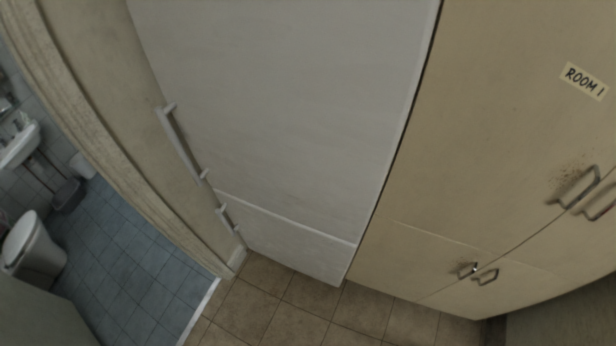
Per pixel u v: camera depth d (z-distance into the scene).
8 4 0.107
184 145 0.660
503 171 0.324
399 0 0.188
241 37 0.298
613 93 0.139
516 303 0.634
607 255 0.287
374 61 0.255
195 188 0.771
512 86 0.227
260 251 1.222
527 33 0.172
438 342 0.963
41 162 1.291
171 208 0.681
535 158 0.275
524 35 0.176
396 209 0.533
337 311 1.109
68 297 1.015
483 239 0.471
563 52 0.158
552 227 0.340
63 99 0.278
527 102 0.229
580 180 0.245
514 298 0.613
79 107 0.313
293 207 0.639
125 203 1.547
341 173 0.444
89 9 0.256
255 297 1.157
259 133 0.455
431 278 0.740
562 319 0.495
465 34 0.215
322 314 1.101
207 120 0.496
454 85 0.271
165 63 0.400
